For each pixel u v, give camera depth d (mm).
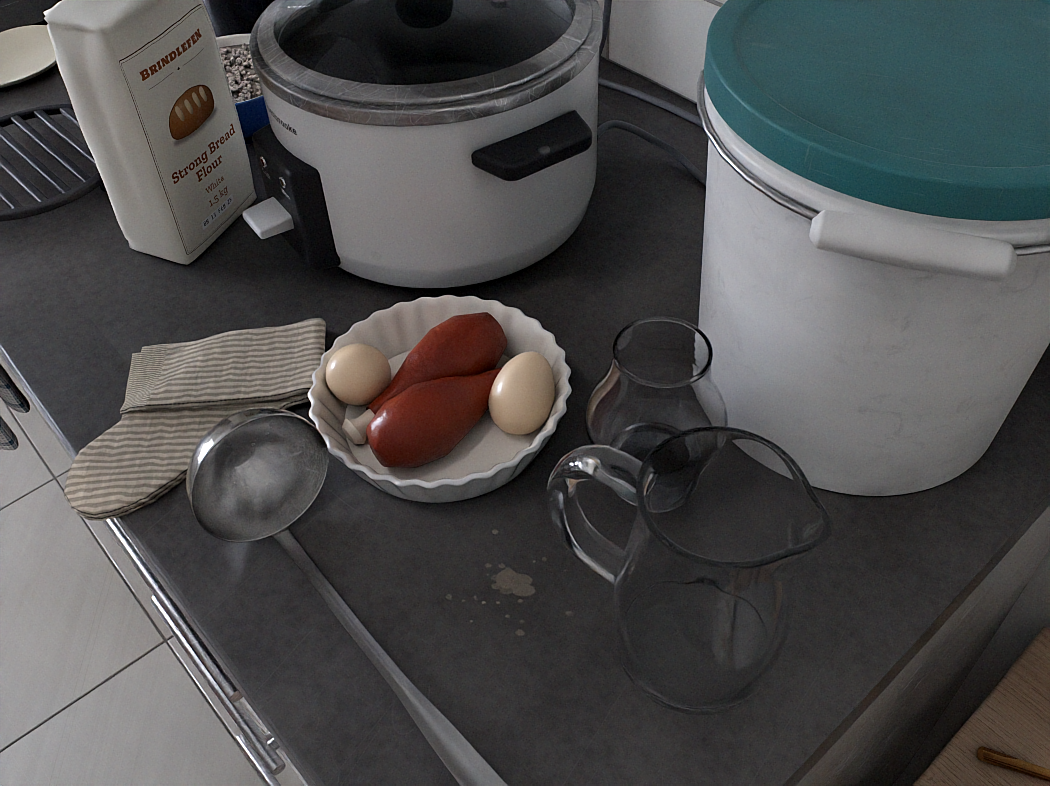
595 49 650
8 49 1008
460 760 465
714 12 825
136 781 1388
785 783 471
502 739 489
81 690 1490
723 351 579
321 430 589
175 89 686
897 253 425
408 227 658
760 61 482
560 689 507
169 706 1469
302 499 588
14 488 1774
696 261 744
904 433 536
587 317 704
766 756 478
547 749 485
